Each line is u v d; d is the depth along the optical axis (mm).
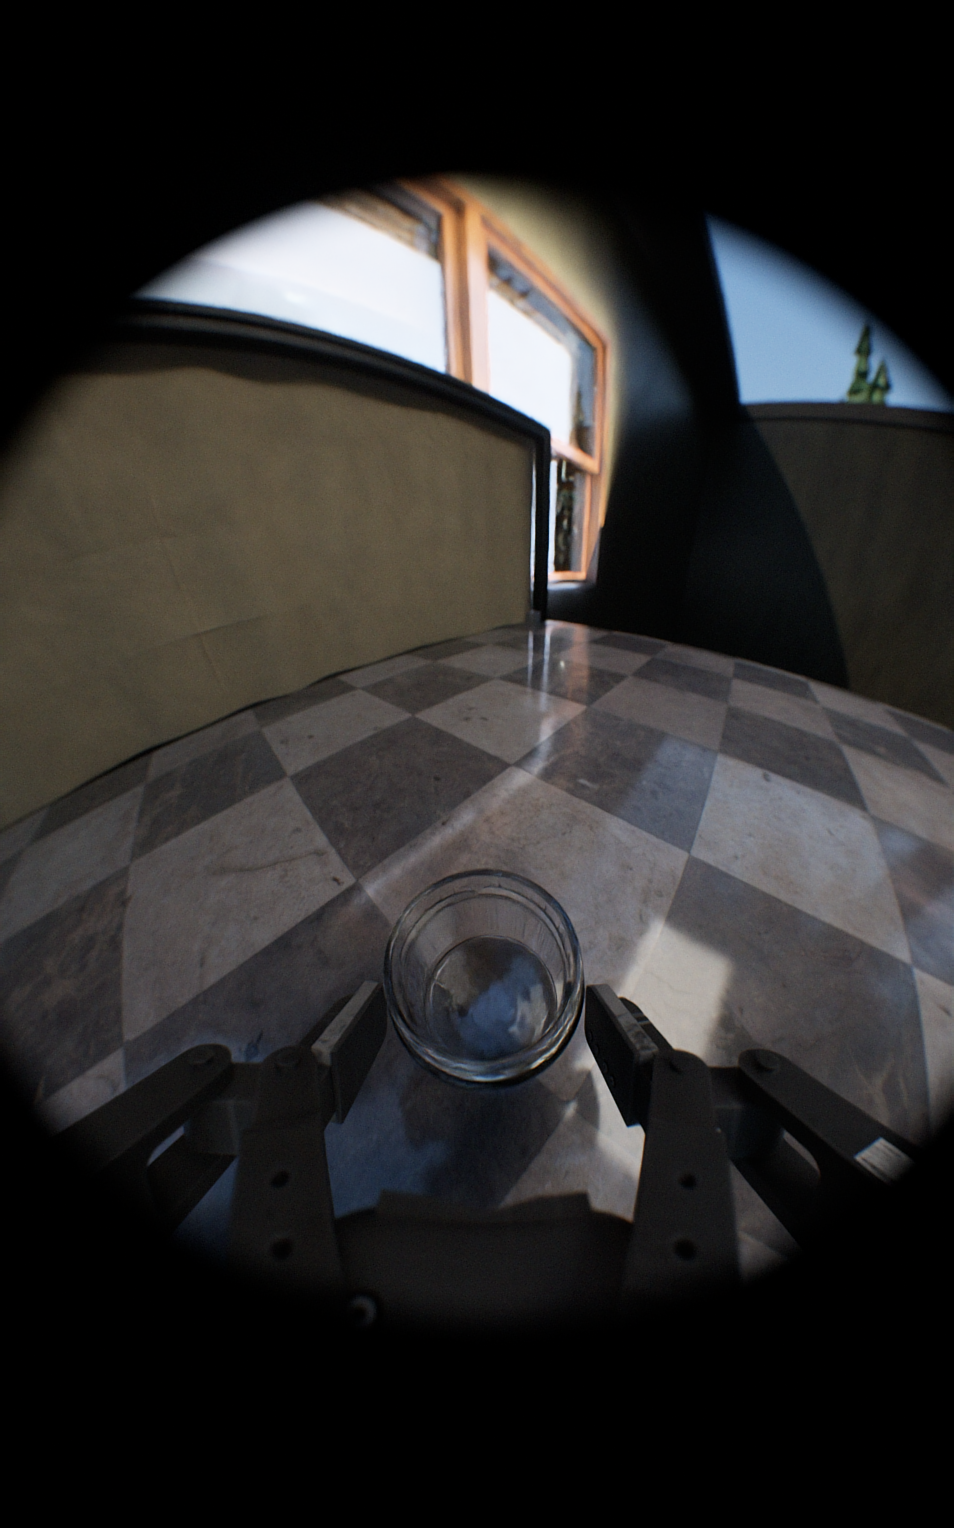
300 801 252
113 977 108
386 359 313
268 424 295
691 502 2561
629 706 393
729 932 142
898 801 204
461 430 506
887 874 146
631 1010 72
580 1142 76
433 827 226
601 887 177
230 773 292
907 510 1438
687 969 129
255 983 125
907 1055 63
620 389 1037
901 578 1752
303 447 344
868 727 338
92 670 263
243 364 223
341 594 509
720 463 2477
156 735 357
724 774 263
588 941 149
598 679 481
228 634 394
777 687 469
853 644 2383
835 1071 72
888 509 1564
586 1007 83
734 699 416
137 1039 87
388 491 482
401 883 185
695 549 3210
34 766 218
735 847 191
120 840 201
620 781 263
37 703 212
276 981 128
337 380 313
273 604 418
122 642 278
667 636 3575
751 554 2783
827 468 1782
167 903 157
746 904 154
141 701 325
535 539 809
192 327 139
